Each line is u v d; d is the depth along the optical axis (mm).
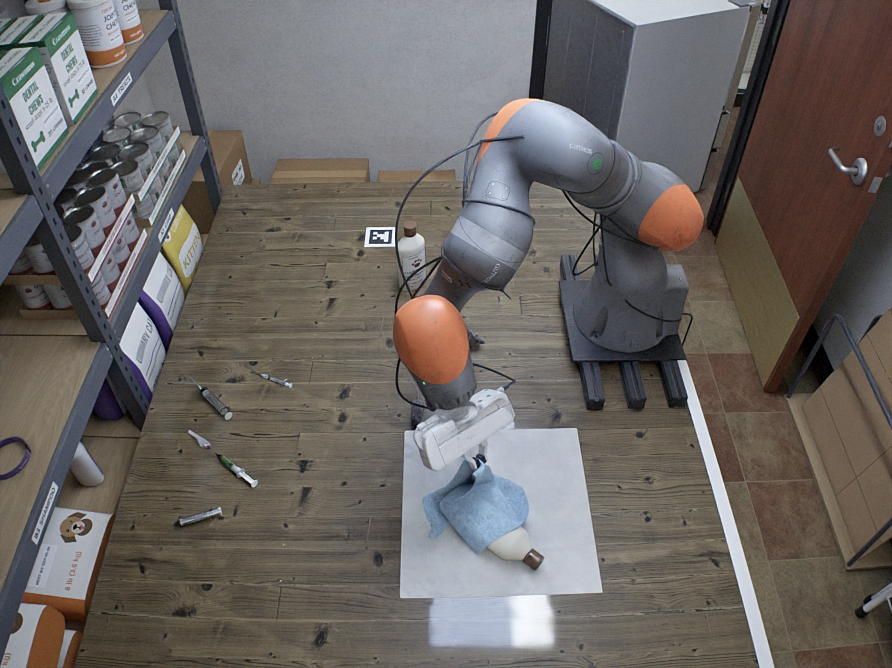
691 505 1446
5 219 1164
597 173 1126
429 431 1230
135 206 1765
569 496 1461
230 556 1354
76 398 1414
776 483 2357
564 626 1268
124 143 1827
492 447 1546
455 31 2573
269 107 2801
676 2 2788
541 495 1463
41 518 1238
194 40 2572
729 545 1384
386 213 2126
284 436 1558
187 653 1214
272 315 1821
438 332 1163
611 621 1274
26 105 1206
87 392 1437
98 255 1515
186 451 1524
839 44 2042
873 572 2114
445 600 1302
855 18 1934
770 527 2239
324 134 2902
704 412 2573
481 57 2652
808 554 2167
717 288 3046
